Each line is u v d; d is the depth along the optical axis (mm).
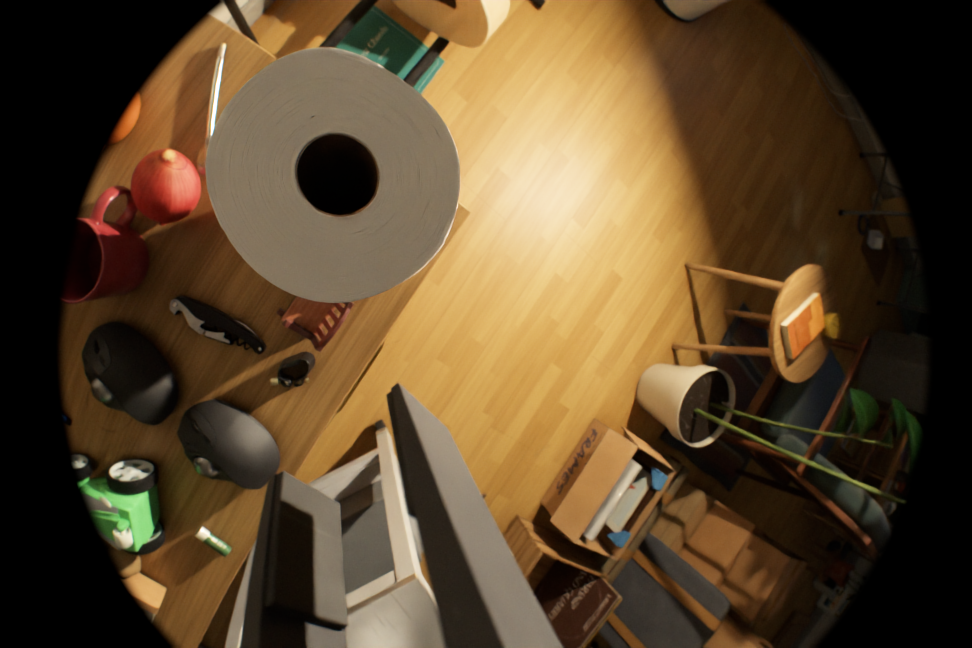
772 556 1409
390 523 757
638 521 1414
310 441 480
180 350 408
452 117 1145
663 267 1531
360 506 973
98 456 389
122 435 398
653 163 1421
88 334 365
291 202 185
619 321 1507
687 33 1363
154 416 386
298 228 188
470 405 1358
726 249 1635
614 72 1294
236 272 414
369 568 999
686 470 1605
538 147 1257
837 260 1974
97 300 363
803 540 2497
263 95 169
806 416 1427
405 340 1233
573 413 1518
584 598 1443
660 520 1815
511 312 1341
